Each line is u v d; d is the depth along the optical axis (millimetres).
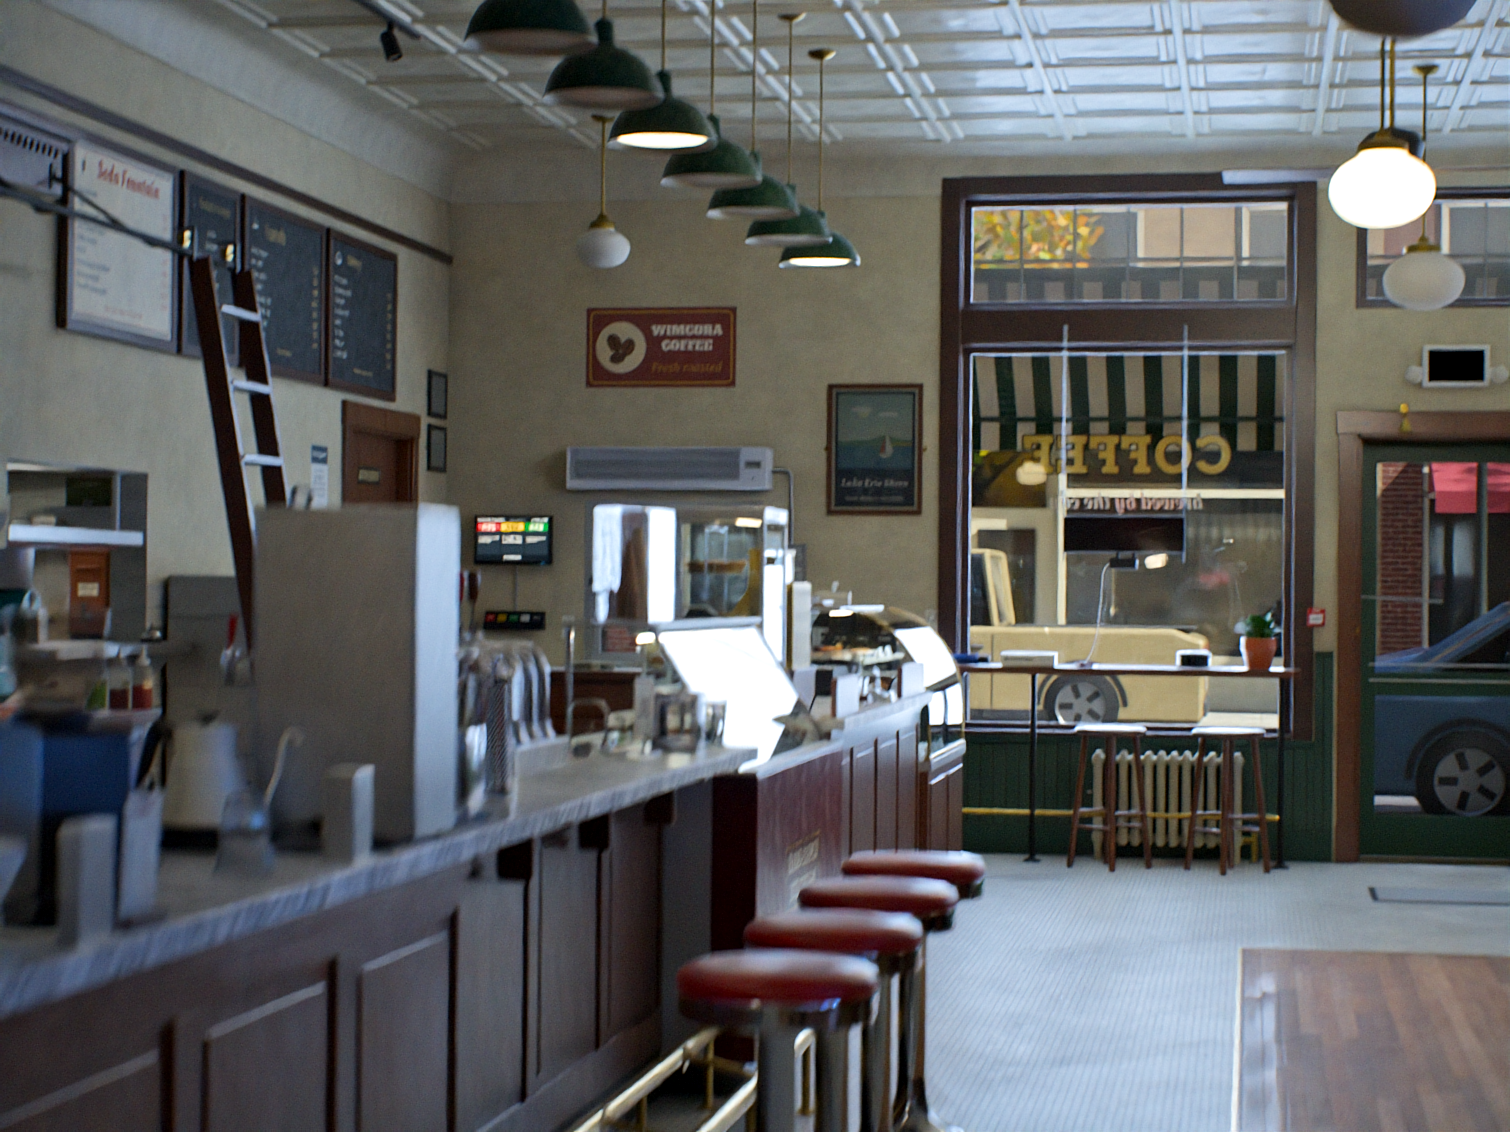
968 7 10408
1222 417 14683
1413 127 13046
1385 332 13363
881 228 13820
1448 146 13236
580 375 14095
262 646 4262
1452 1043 7990
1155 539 13482
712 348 13968
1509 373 13254
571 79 7432
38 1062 2876
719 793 7022
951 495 13719
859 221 13841
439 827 4340
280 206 11761
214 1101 3380
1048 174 13648
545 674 6242
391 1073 4078
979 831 13673
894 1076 7352
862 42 11105
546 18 6663
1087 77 11868
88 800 3224
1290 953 9958
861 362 13830
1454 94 12186
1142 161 13538
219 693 10455
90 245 9745
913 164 13741
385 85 12198
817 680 10162
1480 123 12933
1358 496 13375
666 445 14008
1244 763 13448
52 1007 2881
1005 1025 8236
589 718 13479
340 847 3935
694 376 13984
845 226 13854
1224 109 12600
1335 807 13379
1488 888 12246
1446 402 13306
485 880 5403
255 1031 3518
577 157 13993
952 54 11355
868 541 13813
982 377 14707
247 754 10432
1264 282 13944
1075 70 11722
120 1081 3098
